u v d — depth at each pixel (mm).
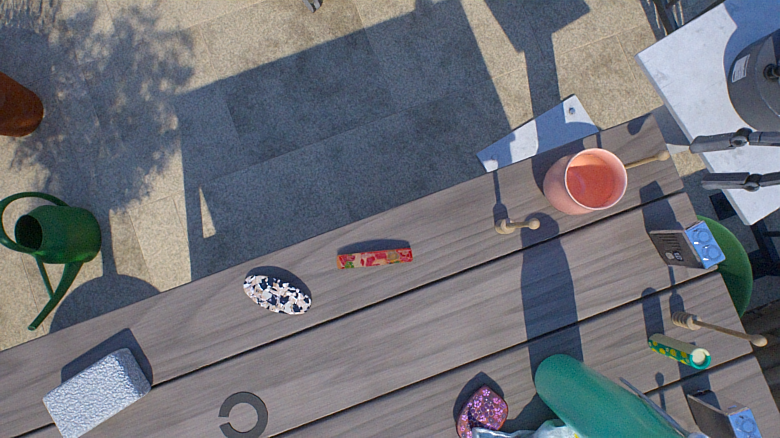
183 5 1404
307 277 489
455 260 489
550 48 1390
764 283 1337
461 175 1363
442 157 1367
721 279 487
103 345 484
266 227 1354
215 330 485
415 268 489
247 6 1405
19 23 1402
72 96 1385
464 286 487
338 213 1356
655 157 398
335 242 491
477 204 494
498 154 1354
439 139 1371
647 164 496
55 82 1388
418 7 1401
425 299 487
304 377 481
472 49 1391
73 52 1395
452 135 1372
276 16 1400
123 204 1361
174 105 1382
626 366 481
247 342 484
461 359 482
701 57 596
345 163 1367
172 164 1369
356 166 1366
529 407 478
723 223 1350
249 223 1355
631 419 319
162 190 1363
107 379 450
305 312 486
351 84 1384
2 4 1406
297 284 488
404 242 491
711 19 599
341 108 1379
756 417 477
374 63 1389
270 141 1373
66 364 483
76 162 1370
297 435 477
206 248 1350
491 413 463
